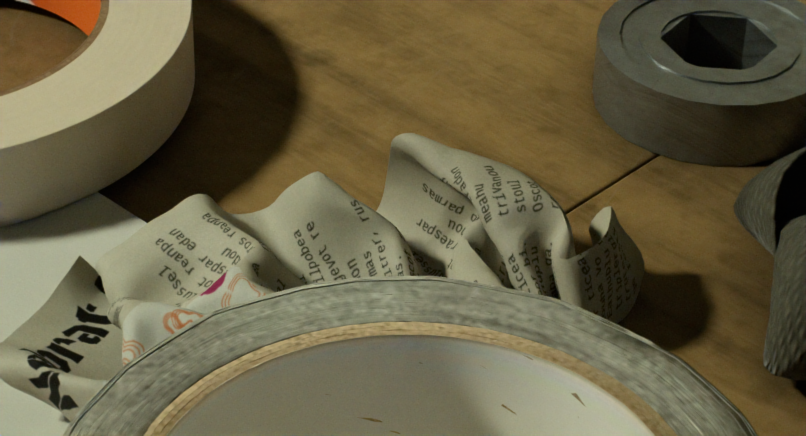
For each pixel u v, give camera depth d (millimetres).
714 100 454
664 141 462
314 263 424
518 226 407
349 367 334
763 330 417
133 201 448
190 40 466
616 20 479
